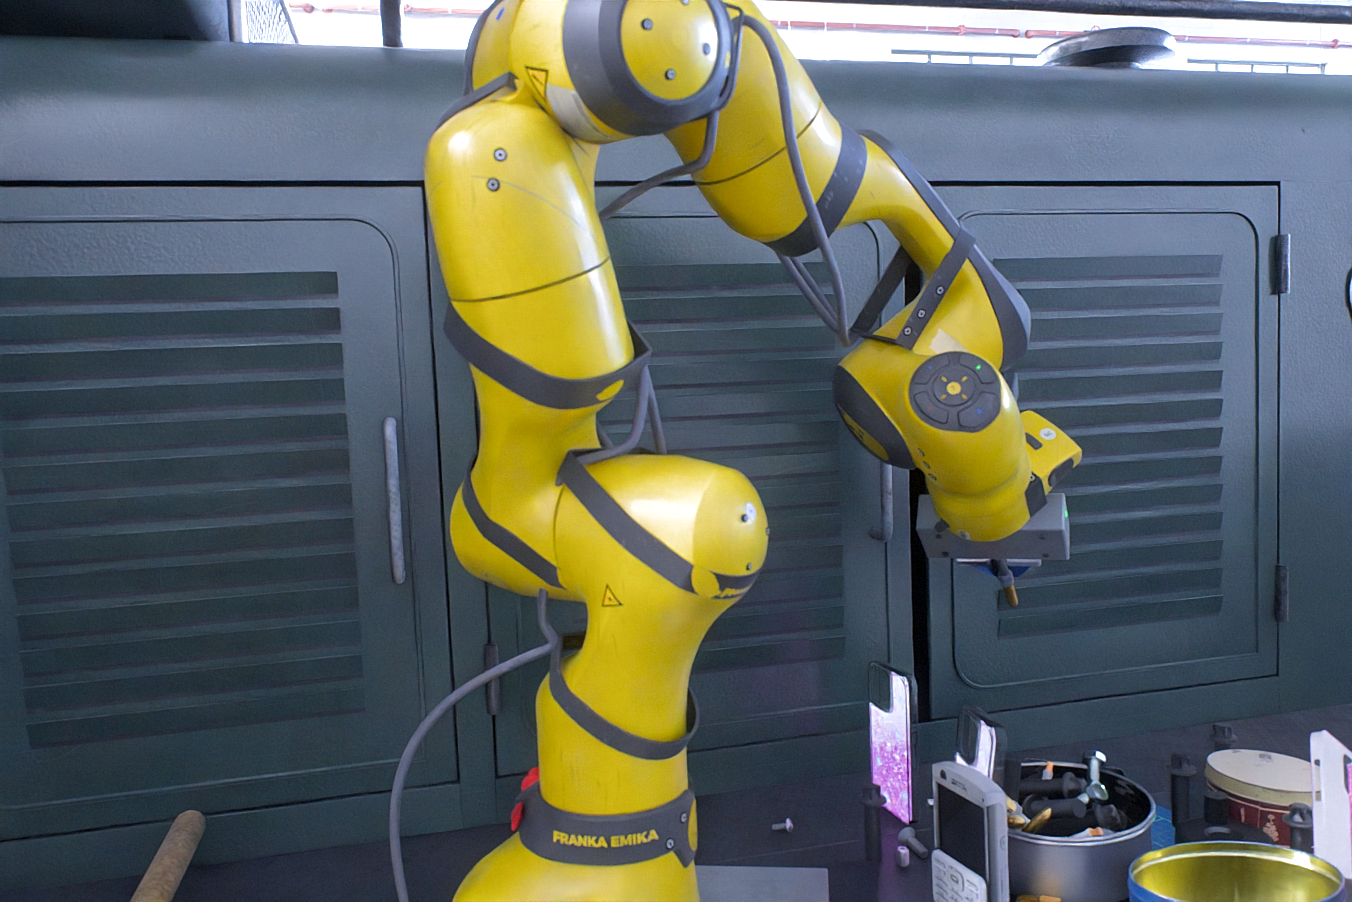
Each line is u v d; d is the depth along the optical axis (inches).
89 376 37.80
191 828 37.62
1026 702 47.85
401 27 43.08
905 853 37.41
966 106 45.97
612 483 27.96
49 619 37.85
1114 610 48.36
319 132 39.26
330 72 40.38
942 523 36.10
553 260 25.40
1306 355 50.22
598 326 26.48
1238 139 48.74
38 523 37.67
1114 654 48.79
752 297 43.24
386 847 40.77
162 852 35.61
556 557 28.51
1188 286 48.13
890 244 44.80
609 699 28.26
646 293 42.44
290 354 39.22
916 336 34.05
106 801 38.89
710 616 27.99
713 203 30.78
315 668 40.18
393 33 42.98
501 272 25.28
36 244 37.14
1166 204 47.86
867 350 34.92
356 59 41.26
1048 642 47.91
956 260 33.48
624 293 42.22
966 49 484.01
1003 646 47.37
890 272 35.72
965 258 33.58
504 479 28.28
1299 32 525.83
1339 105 50.89
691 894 30.16
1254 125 49.17
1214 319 48.64
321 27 417.86
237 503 39.15
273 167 38.81
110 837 39.01
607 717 28.36
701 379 43.11
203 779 39.65
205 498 38.82
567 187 25.55
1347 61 533.73
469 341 26.60
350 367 39.92
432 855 39.93
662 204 42.35
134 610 38.48
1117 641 48.78
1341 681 51.99
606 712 28.34
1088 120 47.16
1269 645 50.82
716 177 29.58
